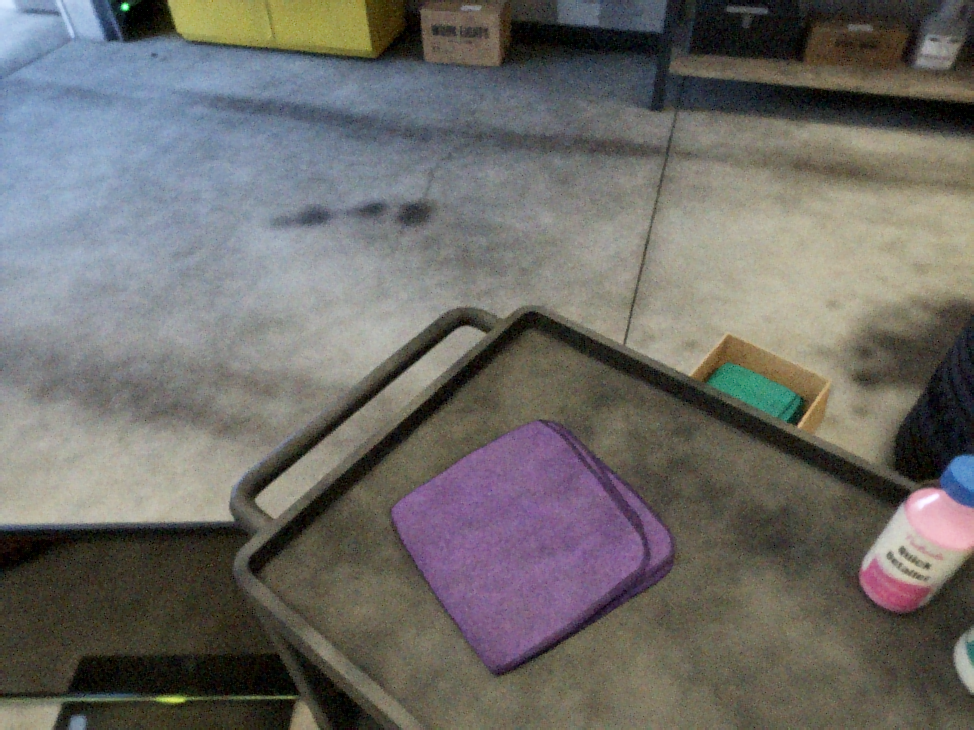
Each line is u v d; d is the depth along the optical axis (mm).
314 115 3089
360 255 2353
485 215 2506
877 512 652
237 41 3617
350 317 2131
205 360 2013
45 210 2591
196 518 1640
